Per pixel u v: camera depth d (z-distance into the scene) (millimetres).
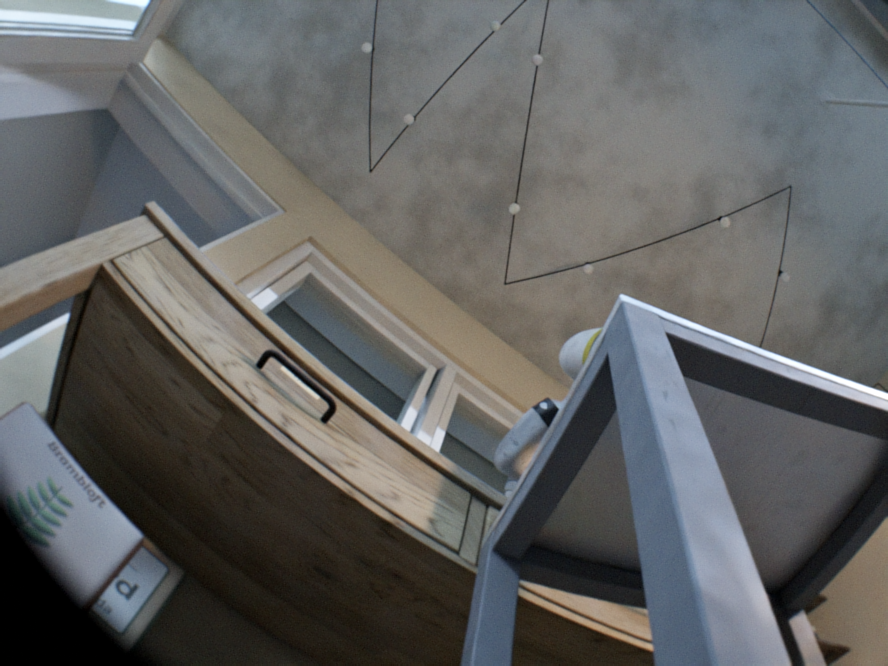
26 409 343
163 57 2146
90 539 307
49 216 2125
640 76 2309
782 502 532
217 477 547
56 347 774
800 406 477
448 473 684
